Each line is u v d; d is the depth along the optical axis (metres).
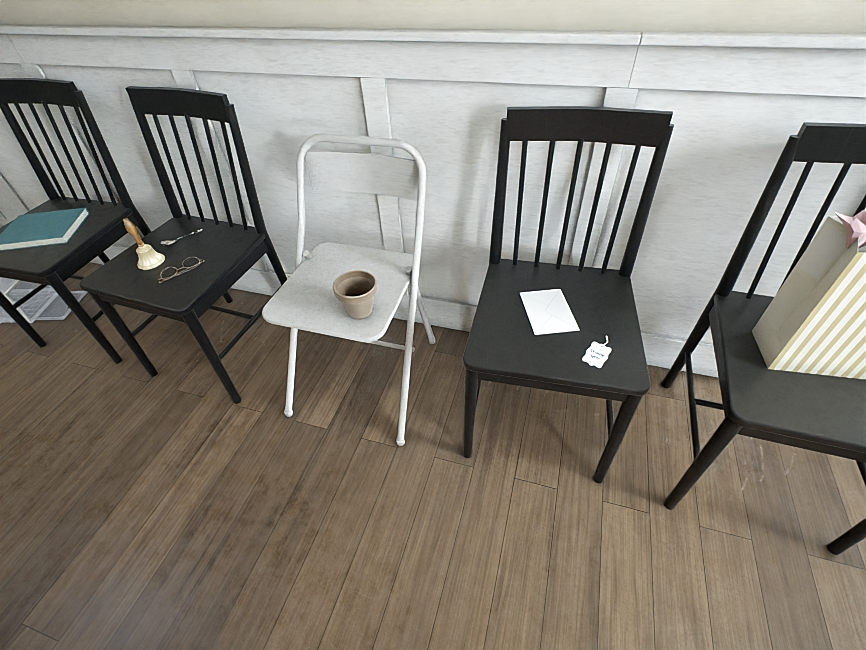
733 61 0.943
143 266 1.398
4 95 1.542
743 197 1.132
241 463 1.406
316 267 1.362
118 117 1.566
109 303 1.447
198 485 1.361
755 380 0.980
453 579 1.140
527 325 1.138
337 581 1.151
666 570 1.129
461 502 1.281
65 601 1.151
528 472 1.334
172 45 1.303
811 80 0.926
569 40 0.989
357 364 1.674
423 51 1.111
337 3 1.109
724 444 0.993
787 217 1.034
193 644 1.070
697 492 1.265
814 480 1.272
